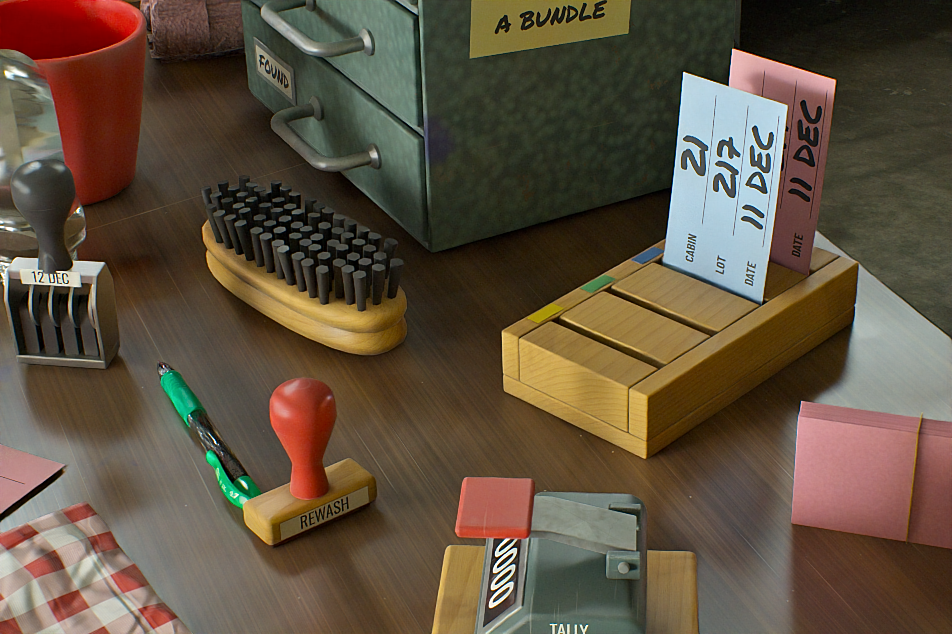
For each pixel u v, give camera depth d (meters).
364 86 1.045
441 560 0.807
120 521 0.837
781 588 0.784
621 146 1.053
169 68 1.274
